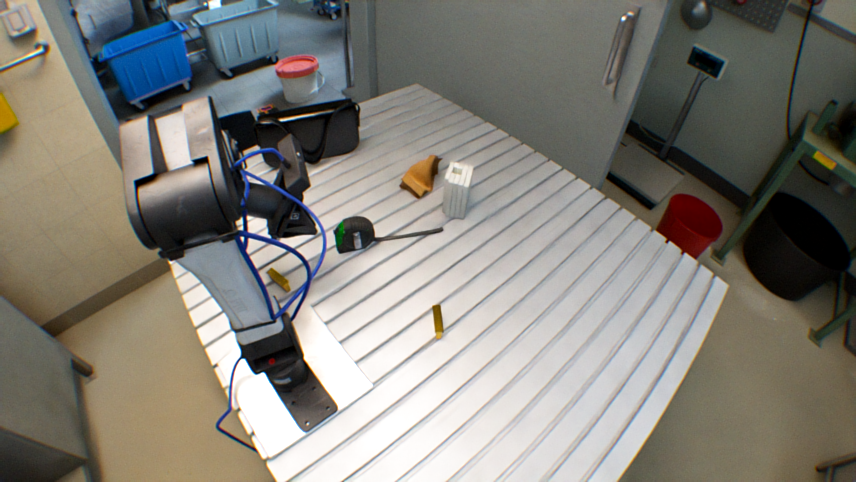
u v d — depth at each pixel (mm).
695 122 2102
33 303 1099
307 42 3503
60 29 743
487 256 780
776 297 1608
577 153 1081
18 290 1027
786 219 1772
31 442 640
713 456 1098
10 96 732
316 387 555
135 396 1143
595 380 604
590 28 842
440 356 628
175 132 309
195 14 2675
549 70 1007
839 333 1446
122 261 1338
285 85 2493
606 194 2067
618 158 2162
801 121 1523
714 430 1166
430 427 545
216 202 284
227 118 2444
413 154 1013
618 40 762
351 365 595
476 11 1086
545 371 615
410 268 758
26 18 638
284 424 519
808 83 1435
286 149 576
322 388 555
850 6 1097
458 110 1181
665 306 711
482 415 561
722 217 2015
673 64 2033
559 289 732
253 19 2664
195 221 283
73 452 767
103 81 2542
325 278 722
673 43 1962
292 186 530
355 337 643
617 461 508
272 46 2949
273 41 2922
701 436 1155
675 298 725
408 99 1214
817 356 1360
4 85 704
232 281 359
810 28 1300
